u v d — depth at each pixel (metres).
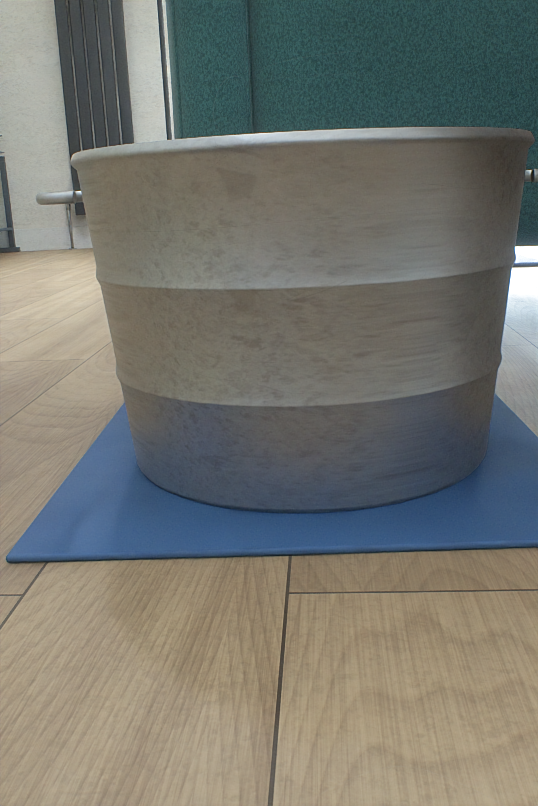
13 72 3.426
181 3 1.067
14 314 1.636
